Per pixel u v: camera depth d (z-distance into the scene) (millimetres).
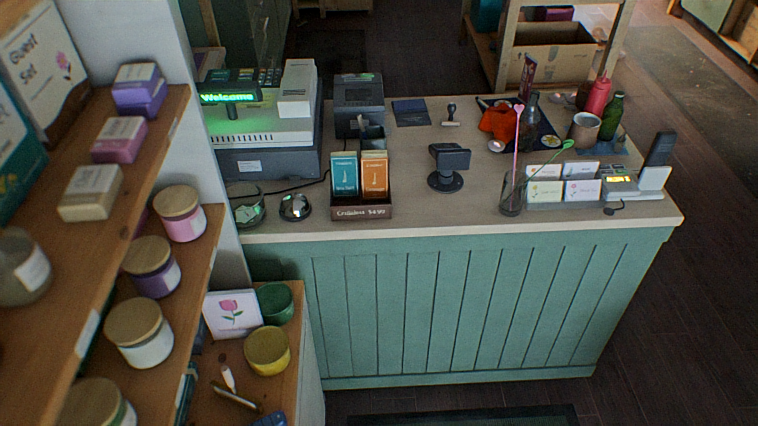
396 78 3636
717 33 3866
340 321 1564
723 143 3042
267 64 3032
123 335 750
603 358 2023
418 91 3505
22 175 669
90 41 829
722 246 2451
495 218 1298
